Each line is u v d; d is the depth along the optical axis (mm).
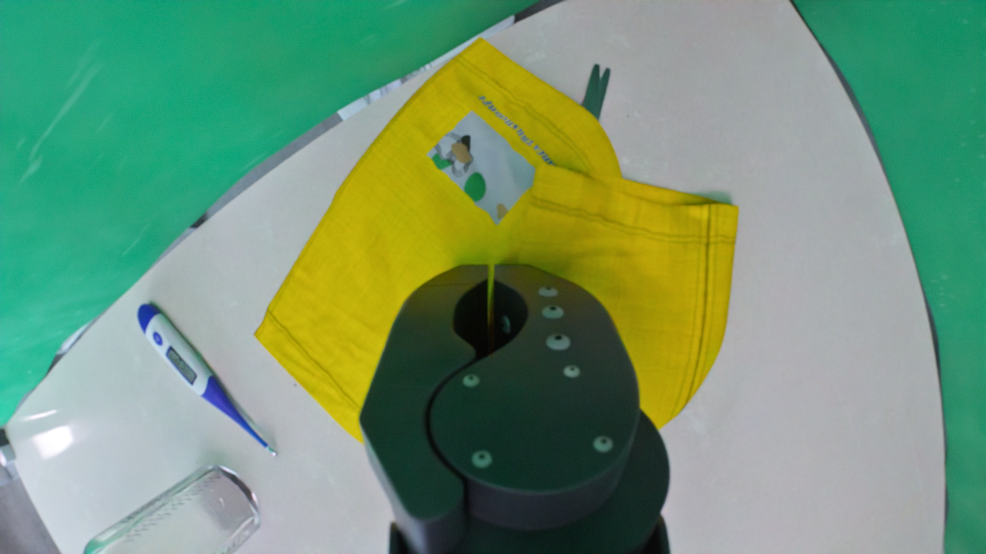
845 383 201
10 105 77
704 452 212
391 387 95
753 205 206
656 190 209
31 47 68
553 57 214
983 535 138
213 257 236
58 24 70
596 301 130
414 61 210
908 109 155
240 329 235
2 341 173
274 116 194
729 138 206
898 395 196
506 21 859
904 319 195
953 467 178
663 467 85
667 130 209
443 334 115
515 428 83
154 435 246
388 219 222
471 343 152
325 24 149
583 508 74
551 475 72
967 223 137
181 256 238
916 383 194
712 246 191
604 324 117
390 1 153
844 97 196
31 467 273
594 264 203
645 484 82
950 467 182
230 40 128
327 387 227
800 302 204
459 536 71
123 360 247
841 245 200
